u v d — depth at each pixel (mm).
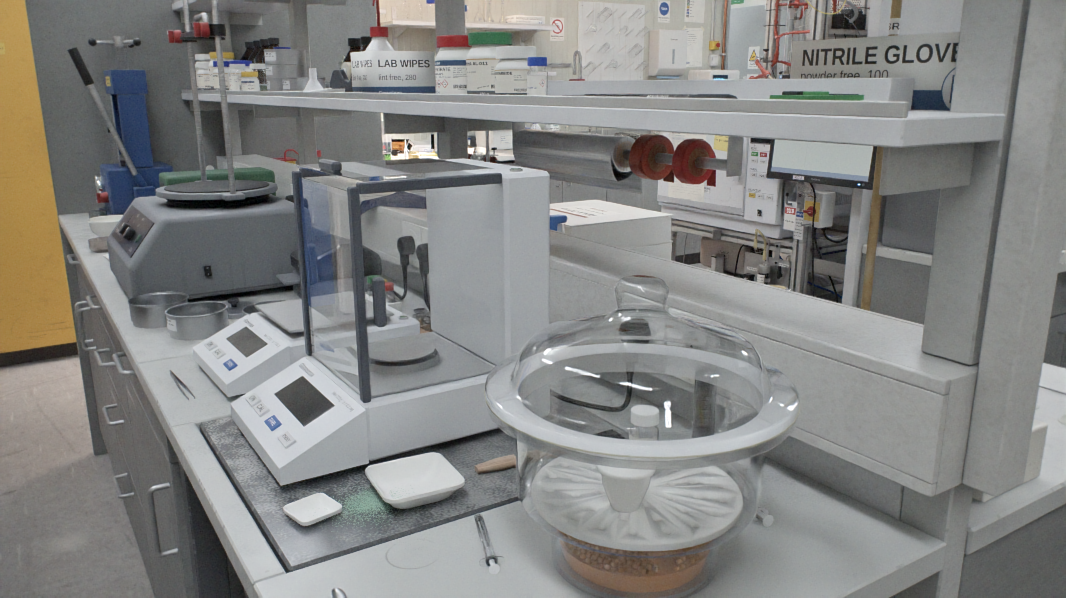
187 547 1417
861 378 783
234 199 1669
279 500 872
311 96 1750
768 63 3622
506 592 713
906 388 743
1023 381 719
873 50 827
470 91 1221
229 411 1111
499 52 1133
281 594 711
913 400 739
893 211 2667
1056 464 945
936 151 684
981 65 699
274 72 2064
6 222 3845
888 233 2694
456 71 1273
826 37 2754
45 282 3984
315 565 754
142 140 2646
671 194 3393
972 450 748
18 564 2358
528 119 1048
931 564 778
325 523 826
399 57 1498
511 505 860
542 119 1021
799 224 2912
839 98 730
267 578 736
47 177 3895
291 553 774
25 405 3532
